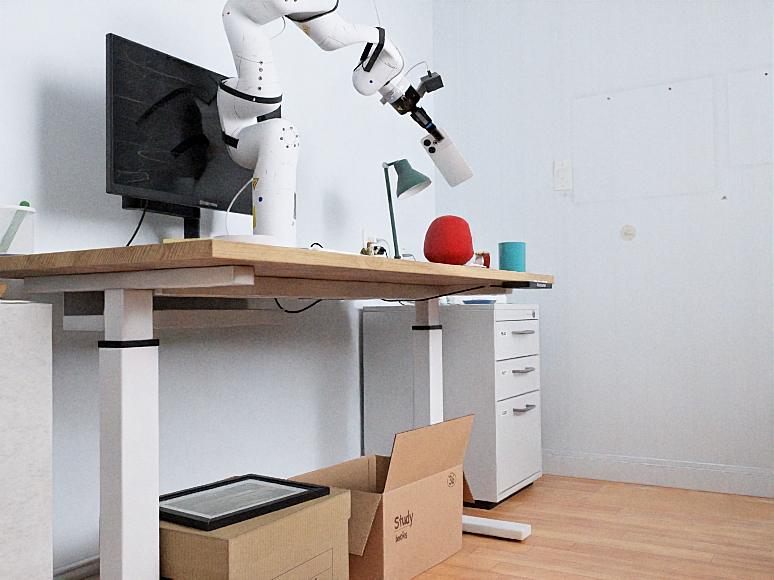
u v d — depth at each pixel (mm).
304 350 2363
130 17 1804
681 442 2642
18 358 1062
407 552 1756
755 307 2526
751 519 2233
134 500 1252
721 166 2587
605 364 2784
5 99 1525
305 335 2370
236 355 2095
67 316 1517
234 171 1791
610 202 2784
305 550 1448
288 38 2331
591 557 1910
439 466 1880
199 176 1691
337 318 2524
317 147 2449
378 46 1768
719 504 2405
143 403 1273
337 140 2550
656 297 2693
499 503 2441
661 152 2691
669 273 2671
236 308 1963
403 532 1745
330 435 2473
